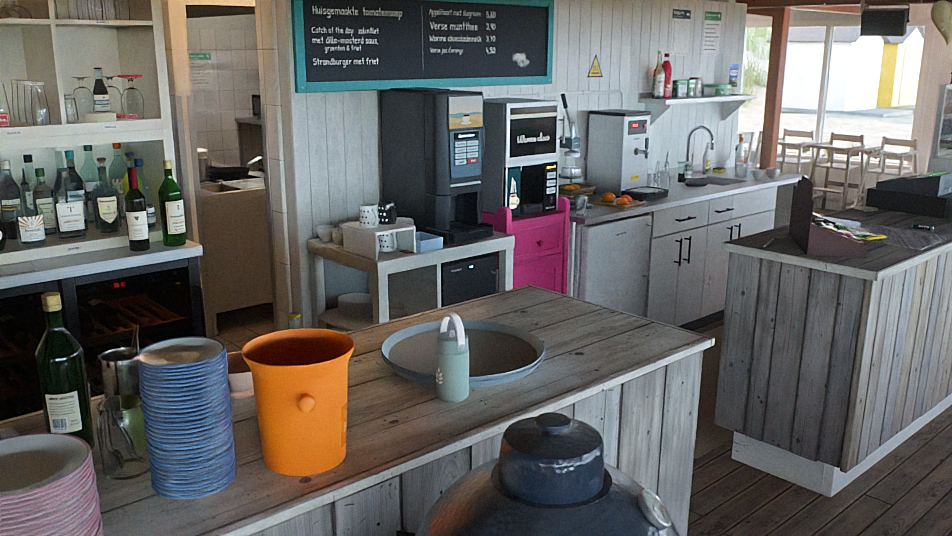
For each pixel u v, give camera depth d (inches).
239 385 71.12
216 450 56.18
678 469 90.40
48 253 113.57
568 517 48.18
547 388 74.91
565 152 178.08
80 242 116.19
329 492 57.24
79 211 116.72
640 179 195.88
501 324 88.31
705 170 231.16
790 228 137.67
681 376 86.85
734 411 138.32
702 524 123.96
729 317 135.86
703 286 205.07
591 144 195.88
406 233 144.35
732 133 243.71
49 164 125.17
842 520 124.82
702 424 156.82
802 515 126.23
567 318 94.45
